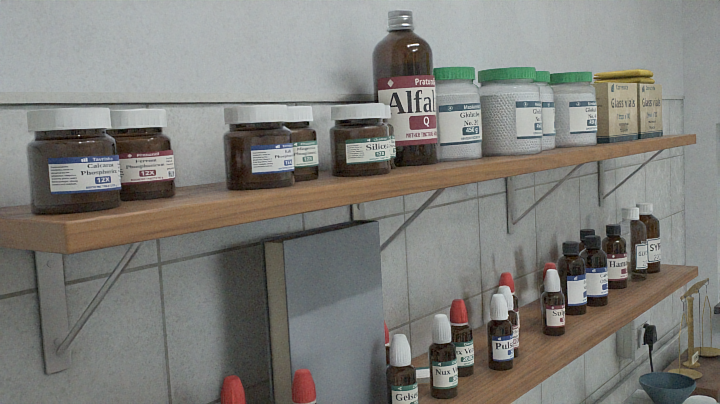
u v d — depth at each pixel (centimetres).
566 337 109.5
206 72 74.9
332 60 90.0
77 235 45.5
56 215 49.4
